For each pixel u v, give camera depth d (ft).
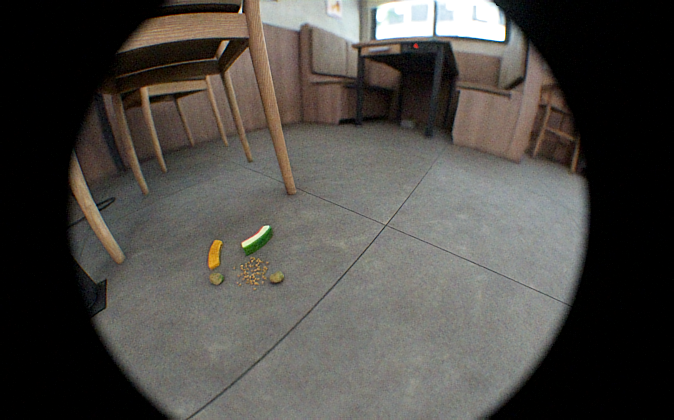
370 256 0.940
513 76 2.518
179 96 2.835
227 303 0.693
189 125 3.675
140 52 0.765
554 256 0.783
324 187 1.648
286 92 5.495
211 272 0.829
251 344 0.558
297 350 0.552
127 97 1.733
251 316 0.654
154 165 2.699
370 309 0.688
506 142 2.853
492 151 3.134
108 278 0.677
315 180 1.785
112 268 0.744
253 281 0.794
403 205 1.377
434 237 1.050
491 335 0.515
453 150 3.151
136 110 2.580
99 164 2.278
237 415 0.348
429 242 1.014
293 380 0.465
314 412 0.382
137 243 0.962
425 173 1.985
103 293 0.578
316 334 0.605
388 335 0.591
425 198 1.474
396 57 3.860
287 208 1.350
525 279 0.698
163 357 0.446
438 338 0.555
